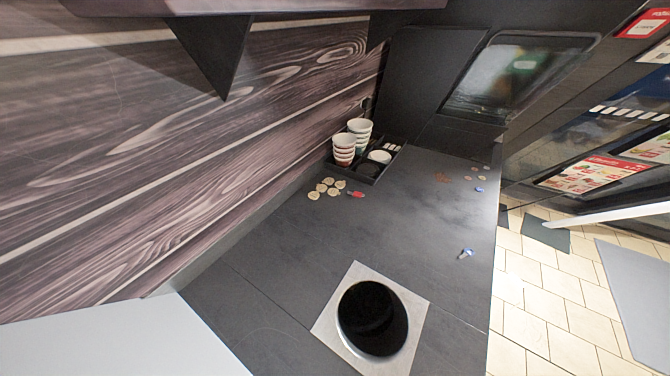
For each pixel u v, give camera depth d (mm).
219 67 169
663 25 557
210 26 130
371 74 540
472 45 399
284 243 440
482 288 364
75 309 224
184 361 244
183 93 190
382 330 590
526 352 826
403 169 635
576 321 904
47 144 138
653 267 1079
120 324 244
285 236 454
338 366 287
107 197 187
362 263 403
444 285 369
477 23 431
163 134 196
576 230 1269
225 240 398
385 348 323
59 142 142
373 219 486
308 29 271
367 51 436
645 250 1159
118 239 219
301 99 347
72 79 131
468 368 283
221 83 192
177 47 166
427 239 442
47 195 153
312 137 465
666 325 885
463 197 538
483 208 508
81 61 130
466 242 435
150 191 218
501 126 513
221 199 323
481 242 435
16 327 184
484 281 373
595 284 1023
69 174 156
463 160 668
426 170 630
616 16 337
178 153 219
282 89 295
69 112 138
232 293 364
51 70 123
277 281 378
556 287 1015
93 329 220
